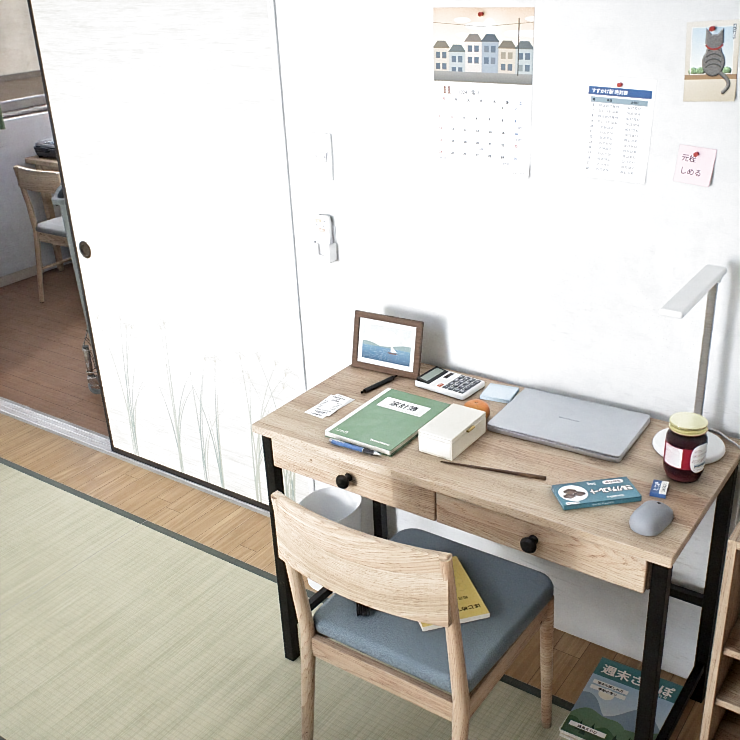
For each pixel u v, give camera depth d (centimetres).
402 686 184.8
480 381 228.1
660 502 173.6
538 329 220.8
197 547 295.1
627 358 209.9
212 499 320.8
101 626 262.2
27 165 540.8
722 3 171.4
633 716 220.2
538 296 217.4
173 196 281.7
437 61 209.8
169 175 279.2
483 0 198.2
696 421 181.6
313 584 272.1
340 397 226.4
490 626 191.4
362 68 222.2
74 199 310.6
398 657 185.0
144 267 302.4
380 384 231.3
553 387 224.4
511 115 204.2
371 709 229.2
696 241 190.8
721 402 200.7
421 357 245.0
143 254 300.3
